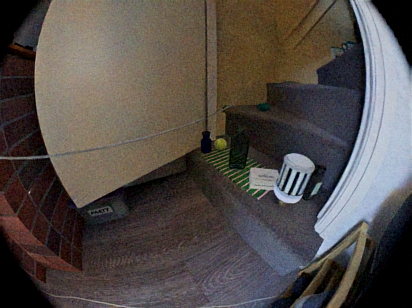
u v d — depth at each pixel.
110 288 0.181
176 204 0.636
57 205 0.259
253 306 0.171
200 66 0.573
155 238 0.445
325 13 0.332
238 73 0.856
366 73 0.092
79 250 0.260
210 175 0.557
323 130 0.429
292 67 0.909
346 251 0.122
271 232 0.289
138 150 0.457
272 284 0.236
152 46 0.361
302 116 0.606
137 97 0.396
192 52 0.507
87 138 0.294
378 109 0.077
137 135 0.439
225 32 0.671
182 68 0.500
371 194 0.102
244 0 0.587
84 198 0.304
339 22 0.278
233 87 0.881
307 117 0.561
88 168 0.311
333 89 0.329
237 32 0.708
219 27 0.636
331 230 0.185
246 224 0.414
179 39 0.430
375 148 0.095
